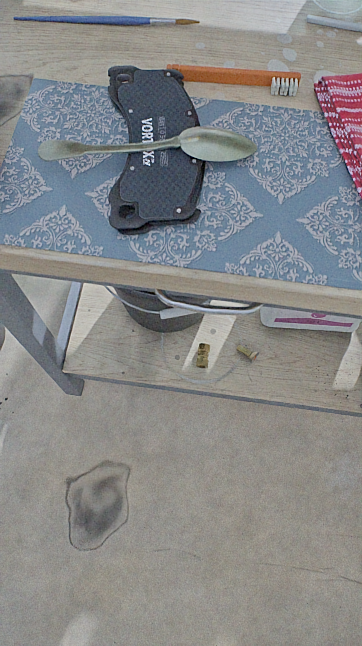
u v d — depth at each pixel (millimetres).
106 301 1110
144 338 1075
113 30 552
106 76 522
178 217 425
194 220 436
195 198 446
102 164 470
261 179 467
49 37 544
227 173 469
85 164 470
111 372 1041
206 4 574
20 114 494
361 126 480
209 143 449
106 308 1103
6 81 515
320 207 455
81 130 487
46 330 903
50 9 564
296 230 444
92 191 457
